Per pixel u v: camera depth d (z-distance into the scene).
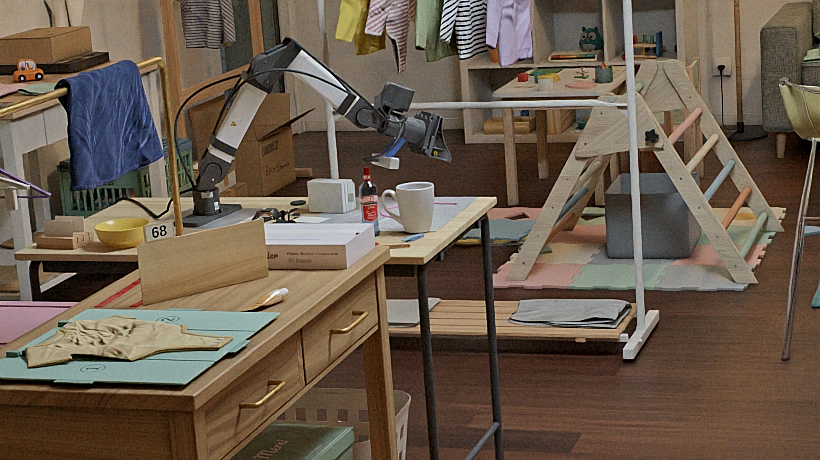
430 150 4.354
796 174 7.835
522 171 8.319
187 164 7.425
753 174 7.898
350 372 5.515
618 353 5.511
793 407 4.926
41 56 6.582
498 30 5.315
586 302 5.665
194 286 3.516
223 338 3.138
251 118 4.247
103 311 3.399
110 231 4.089
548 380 5.303
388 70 9.571
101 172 3.533
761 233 6.811
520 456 4.705
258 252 3.591
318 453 3.666
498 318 5.700
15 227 5.900
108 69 3.574
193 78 8.475
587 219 7.283
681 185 6.133
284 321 3.284
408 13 5.682
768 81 8.082
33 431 3.031
